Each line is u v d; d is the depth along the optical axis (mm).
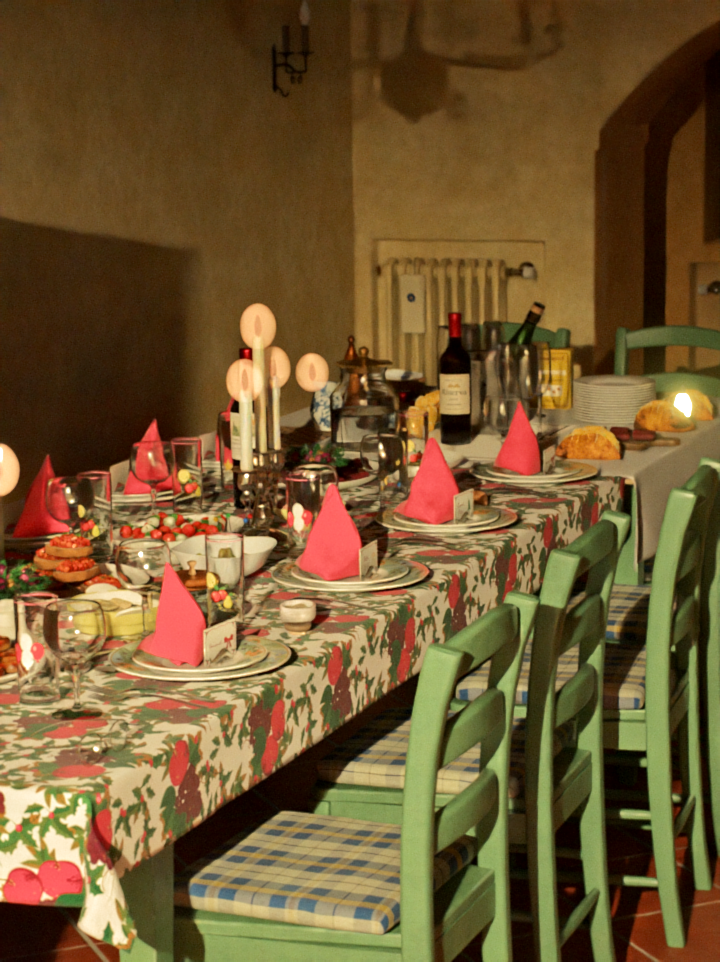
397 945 3331
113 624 3745
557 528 4715
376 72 7866
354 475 5026
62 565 4005
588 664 4131
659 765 4418
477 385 5621
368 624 3809
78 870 2985
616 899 4731
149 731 3228
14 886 3015
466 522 4546
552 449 5057
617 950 4464
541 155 7703
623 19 7526
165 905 3295
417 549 4376
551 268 7755
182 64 6744
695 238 9393
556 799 3982
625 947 4478
